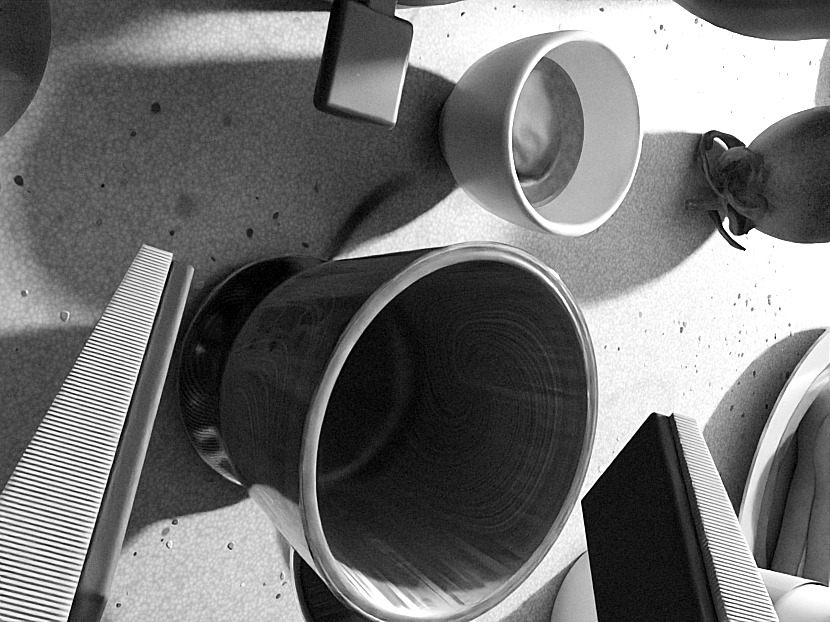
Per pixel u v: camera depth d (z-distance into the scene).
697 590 0.081
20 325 0.263
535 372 0.284
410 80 0.331
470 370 0.298
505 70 0.301
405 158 0.334
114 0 0.266
